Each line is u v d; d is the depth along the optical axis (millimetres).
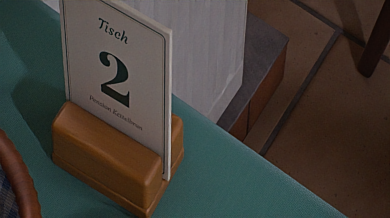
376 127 1661
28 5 728
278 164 1618
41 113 681
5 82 693
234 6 1411
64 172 658
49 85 693
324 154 1631
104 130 637
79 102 650
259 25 1658
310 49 1739
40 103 685
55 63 703
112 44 601
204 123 682
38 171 658
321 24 1768
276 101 1681
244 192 655
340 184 1603
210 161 666
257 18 1665
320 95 1690
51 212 643
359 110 1677
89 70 626
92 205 647
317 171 1614
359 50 1742
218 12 1370
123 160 627
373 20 1776
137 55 595
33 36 714
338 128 1658
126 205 642
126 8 578
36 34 715
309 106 1678
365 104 1684
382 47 1658
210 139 675
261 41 1641
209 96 1437
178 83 1324
